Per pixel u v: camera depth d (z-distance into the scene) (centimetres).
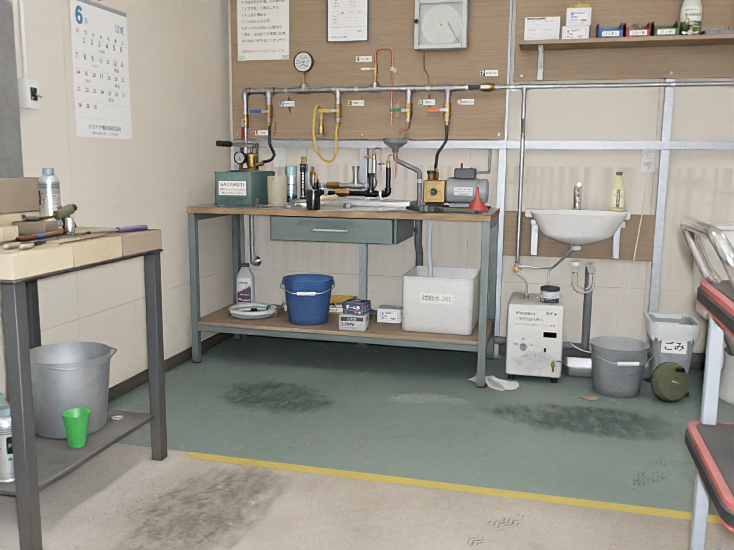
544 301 337.0
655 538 199.7
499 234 375.4
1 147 239.1
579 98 359.7
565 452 258.3
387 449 259.5
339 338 345.7
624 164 359.0
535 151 368.9
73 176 278.0
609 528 204.9
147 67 324.2
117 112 303.0
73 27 273.0
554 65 354.9
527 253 373.2
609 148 353.9
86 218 287.0
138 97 318.4
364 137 382.8
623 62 346.8
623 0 342.8
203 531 201.2
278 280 415.9
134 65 314.2
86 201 286.5
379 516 210.6
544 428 281.5
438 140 380.6
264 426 280.8
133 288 321.9
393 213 328.3
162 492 224.1
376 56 369.6
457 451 258.3
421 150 383.6
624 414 298.0
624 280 367.4
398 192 390.2
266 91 385.8
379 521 207.7
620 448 262.4
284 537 198.4
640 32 327.1
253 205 362.5
